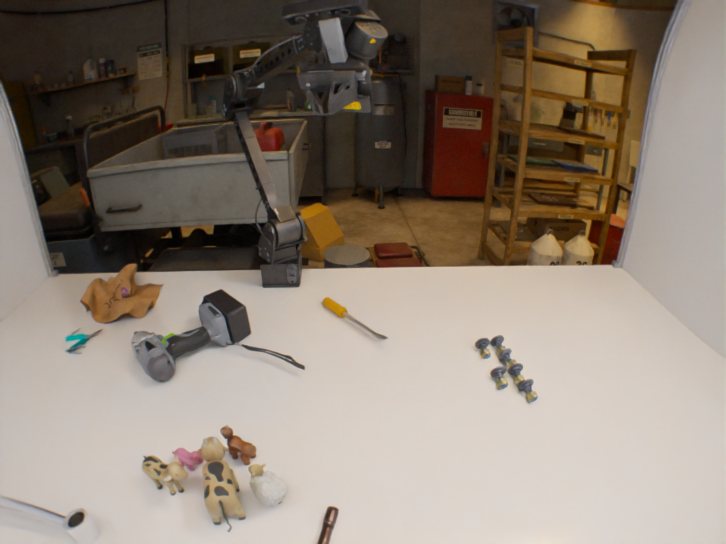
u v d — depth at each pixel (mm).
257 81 879
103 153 1706
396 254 2693
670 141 867
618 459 533
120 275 995
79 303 965
